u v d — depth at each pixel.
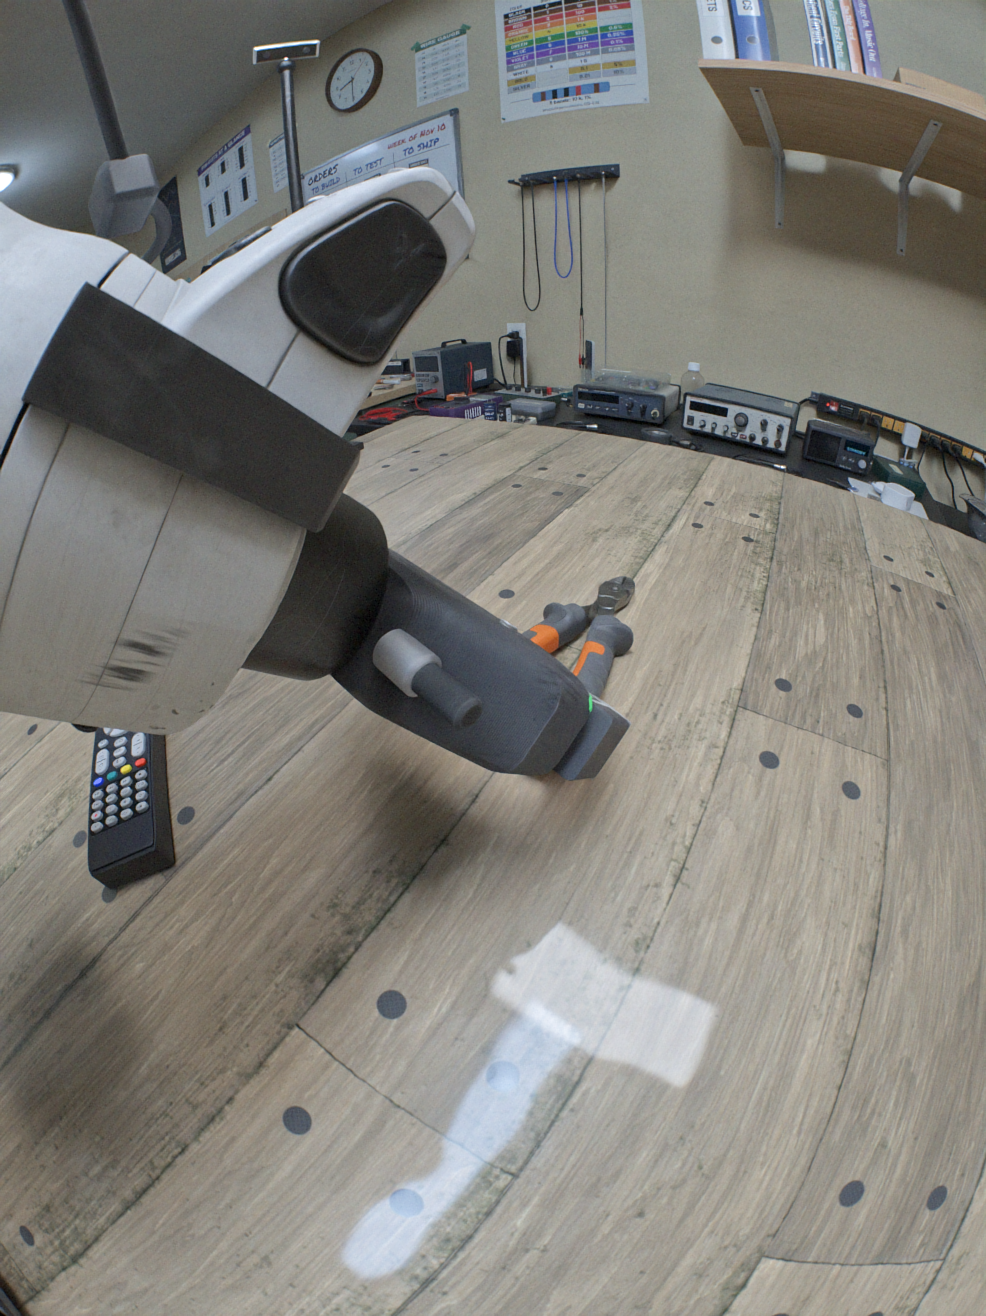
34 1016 0.117
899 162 0.386
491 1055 0.138
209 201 1.493
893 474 0.713
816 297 0.798
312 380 0.062
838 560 0.383
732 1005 0.142
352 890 0.192
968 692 0.246
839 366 0.871
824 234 0.681
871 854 0.179
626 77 0.609
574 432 0.688
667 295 1.012
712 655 0.295
